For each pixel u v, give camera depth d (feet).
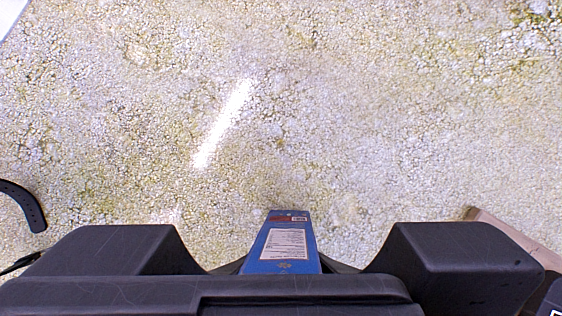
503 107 0.595
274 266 0.294
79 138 0.654
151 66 0.639
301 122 0.622
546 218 0.596
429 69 0.602
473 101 0.599
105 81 0.646
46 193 0.663
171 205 0.645
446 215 0.609
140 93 0.642
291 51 0.619
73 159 0.656
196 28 0.630
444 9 0.597
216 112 0.633
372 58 0.609
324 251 0.627
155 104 0.641
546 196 0.595
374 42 0.607
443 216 0.609
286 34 0.618
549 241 0.597
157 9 0.634
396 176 0.613
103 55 0.645
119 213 0.653
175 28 0.633
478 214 0.571
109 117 0.648
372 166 0.615
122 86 0.644
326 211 0.624
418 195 0.611
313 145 0.622
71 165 0.657
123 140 0.648
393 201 0.615
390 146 0.612
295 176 0.626
